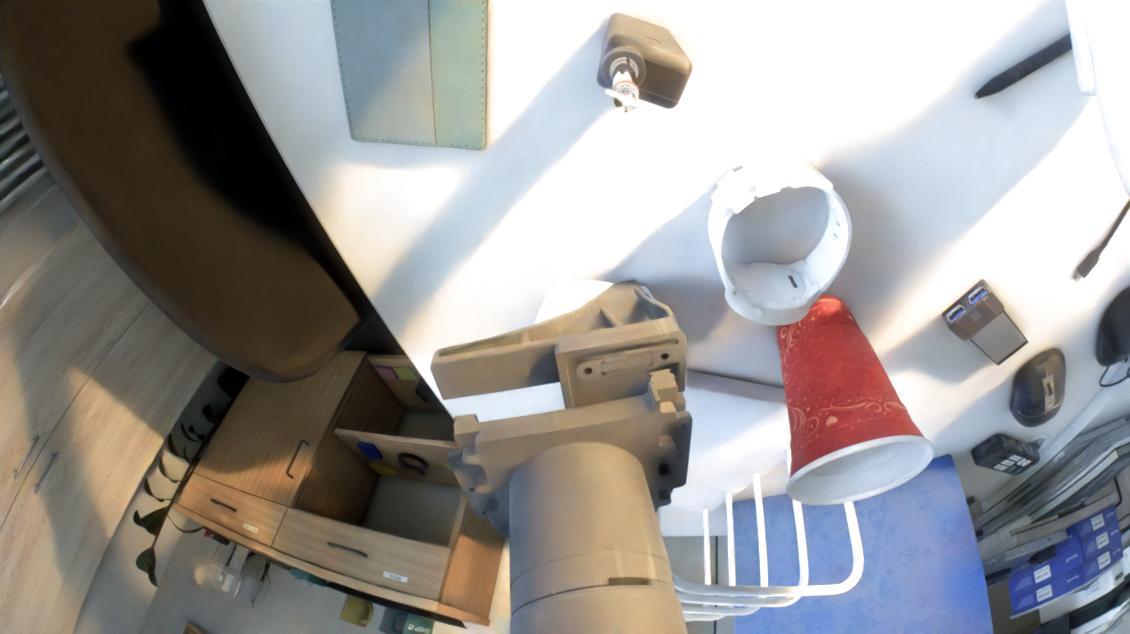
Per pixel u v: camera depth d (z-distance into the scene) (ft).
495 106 0.608
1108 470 0.692
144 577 4.065
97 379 3.253
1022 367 0.757
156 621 3.787
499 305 0.920
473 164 0.686
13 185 2.778
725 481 1.267
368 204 0.779
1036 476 1.061
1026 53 0.325
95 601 3.131
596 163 0.650
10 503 1.911
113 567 3.624
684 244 0.728
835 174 0.574
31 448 2.266
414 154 0.688
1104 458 0.710
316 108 0.643
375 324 5.123
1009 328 0.650
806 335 0.693
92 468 3.005
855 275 0.697
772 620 1.126
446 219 0.777
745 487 1.292
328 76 0.599
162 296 0.676
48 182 3.298
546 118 0.610
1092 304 0.549
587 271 0.811
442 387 0.543
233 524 3.576
